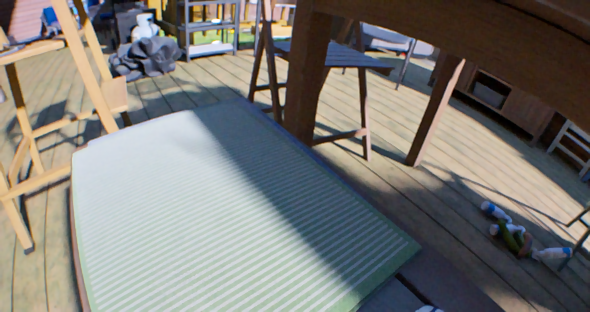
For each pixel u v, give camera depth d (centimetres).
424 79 275.5
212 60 194.8
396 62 312.2
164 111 120.8
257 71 91.2
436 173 129.0
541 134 210.3
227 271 21.3
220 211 25.4
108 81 68.9
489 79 239.8
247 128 37.0
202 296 19.2
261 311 19.7
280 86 107.3
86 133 95.8
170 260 20.4
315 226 26.9
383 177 115.6
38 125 92.3
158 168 27.5
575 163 212.9
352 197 31.1
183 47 191.7
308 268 23.4
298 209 28.0
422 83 257.6
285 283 21.9
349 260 25.0
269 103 145.3
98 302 15.8
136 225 21.6
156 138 31.4
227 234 23.8
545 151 219.1
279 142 35.9
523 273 95.1
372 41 288.2
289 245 24.6
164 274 19.4
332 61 72.7
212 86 152.3
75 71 157.1
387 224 29.3
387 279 24.9
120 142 29.4
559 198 153.6
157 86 143.5
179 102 130.2
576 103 20.6
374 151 130.1
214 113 38.7
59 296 47.5
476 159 154.1
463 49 26.7
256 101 144.5
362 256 25.6
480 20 23.3
